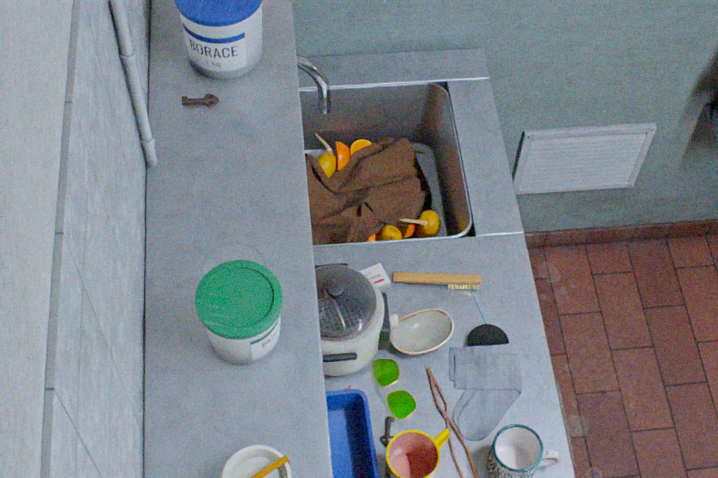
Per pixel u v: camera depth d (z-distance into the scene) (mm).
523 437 1774
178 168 1525
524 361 1903
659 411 2808
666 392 2839
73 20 1054
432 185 2354
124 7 1398
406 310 1955
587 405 2813
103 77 1189
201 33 1534
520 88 2484
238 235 1465
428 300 1968
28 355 791
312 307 1406
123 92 1343
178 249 1449
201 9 1518
